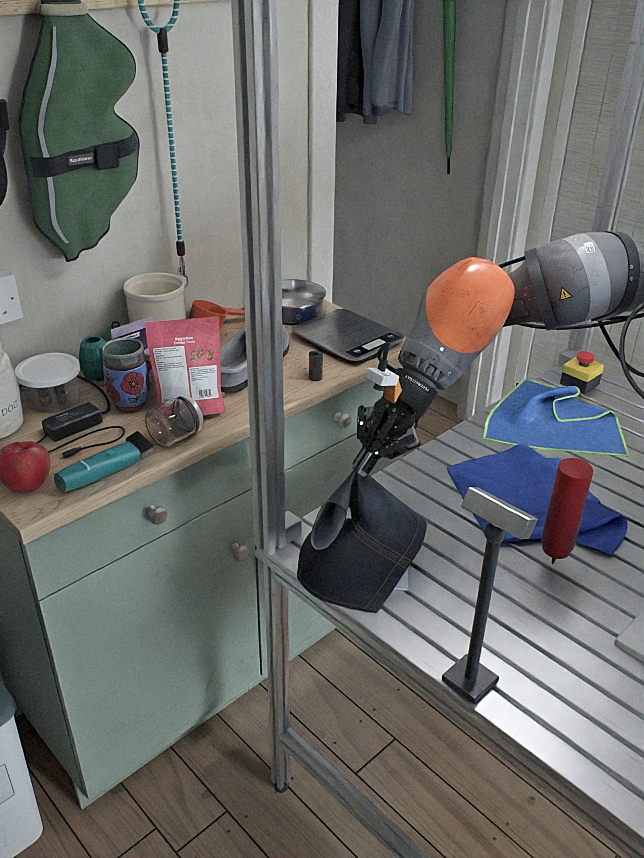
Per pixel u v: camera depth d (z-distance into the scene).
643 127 2.274
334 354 1.717
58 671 1.441
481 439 1.698
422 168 2.904
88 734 1.569
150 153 1.588
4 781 1.534
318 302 1.845
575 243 1.223
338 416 1.701
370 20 2.663
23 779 1.574
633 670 1.185
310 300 1.949
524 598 1.306
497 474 1.589
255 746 1.880
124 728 1.640
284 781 1.779
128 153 1.471
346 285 3.440
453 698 1.149
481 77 2.591
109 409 1.524
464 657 1.186
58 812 1.737
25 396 1.566
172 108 1.581
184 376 1.471
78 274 1.587
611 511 1.448
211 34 1.575
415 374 1.225
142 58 1.496
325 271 2.056
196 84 1.597
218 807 1.752
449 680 1.151
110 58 1.385
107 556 1.409
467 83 2.637
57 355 1.554
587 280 1.203
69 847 1.673
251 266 1.116
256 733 1.910
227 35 1.600
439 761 1.854
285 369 1.671
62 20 1.306
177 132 1.611
